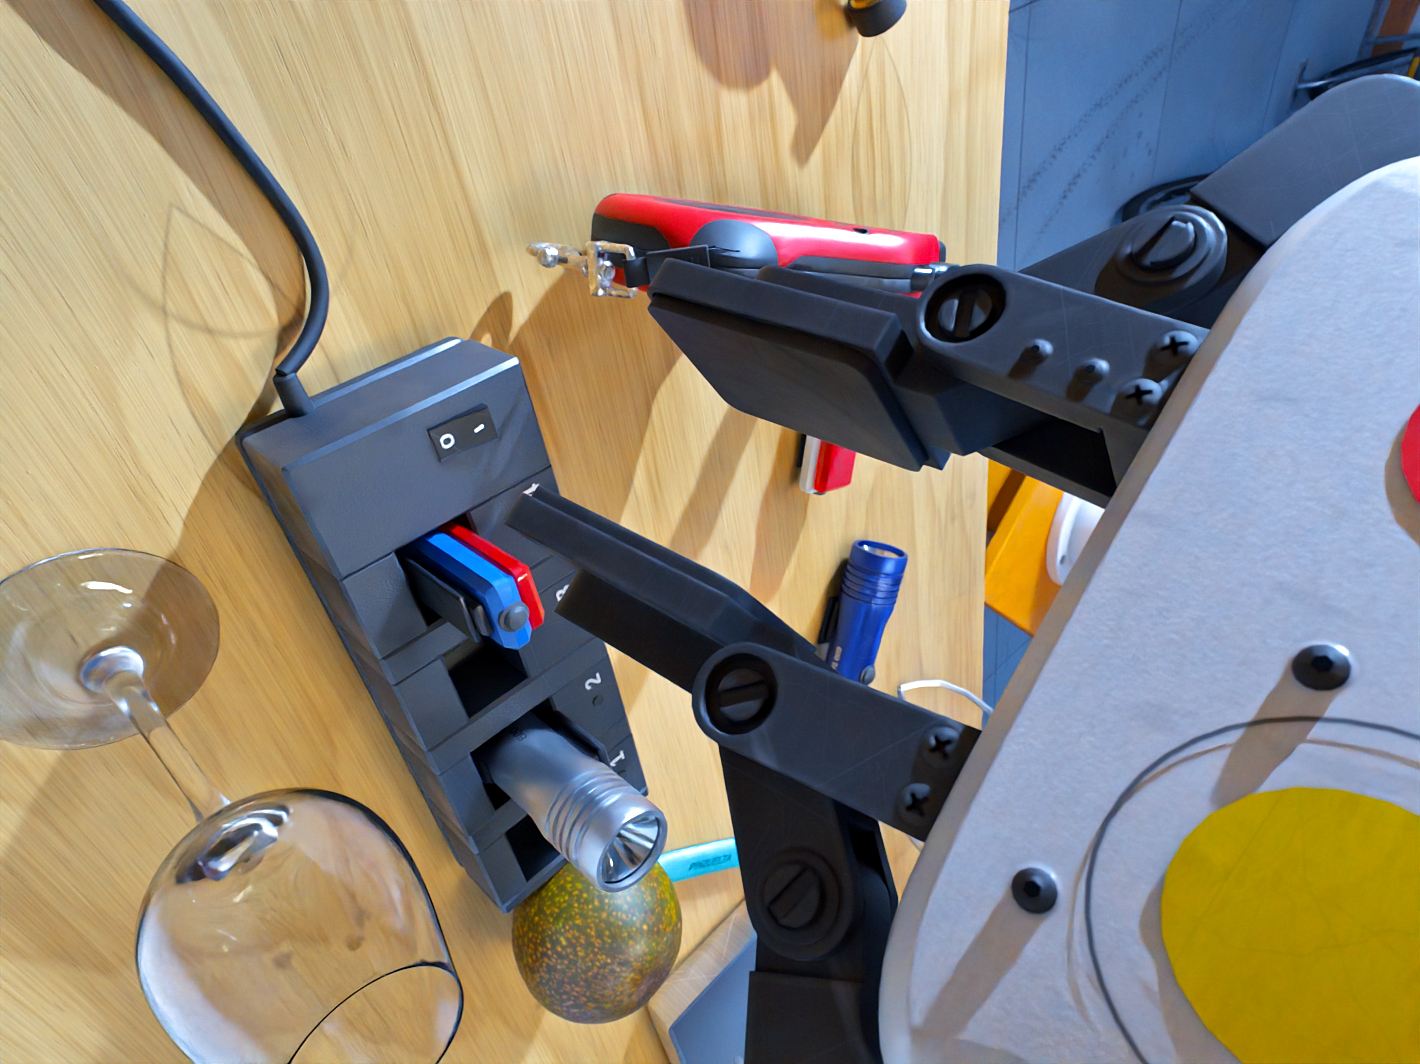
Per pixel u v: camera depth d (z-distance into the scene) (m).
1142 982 0.072
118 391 0.264
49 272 0.246
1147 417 0.096
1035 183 2.160
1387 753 0.070
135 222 0.254
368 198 0.290
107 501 0.272
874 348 0.111
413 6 0.281
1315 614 0.075
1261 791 0.073
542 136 0.321
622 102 0.338
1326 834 0.069
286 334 0.288
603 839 0.308
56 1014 0.320
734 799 0.107
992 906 0.080
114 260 0.253
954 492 0.599
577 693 0.369
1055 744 0.082
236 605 0.308
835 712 0.099
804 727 0.100
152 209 0.255
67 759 0.291
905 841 0.743
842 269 0.305
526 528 0.126
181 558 0.291
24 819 0.290
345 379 0.305
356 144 0.283
